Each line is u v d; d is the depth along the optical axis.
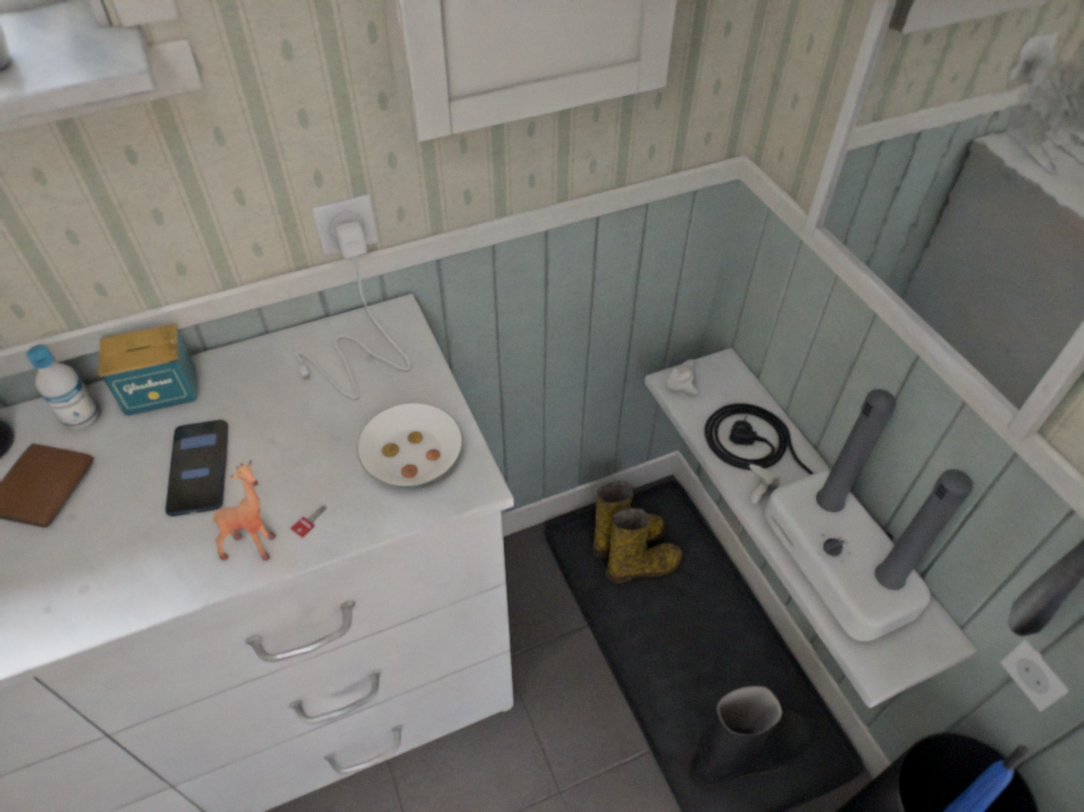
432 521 1.016
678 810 1.578
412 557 1.069
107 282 1.077
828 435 1.407
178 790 1.306
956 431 1.117
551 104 1.052
